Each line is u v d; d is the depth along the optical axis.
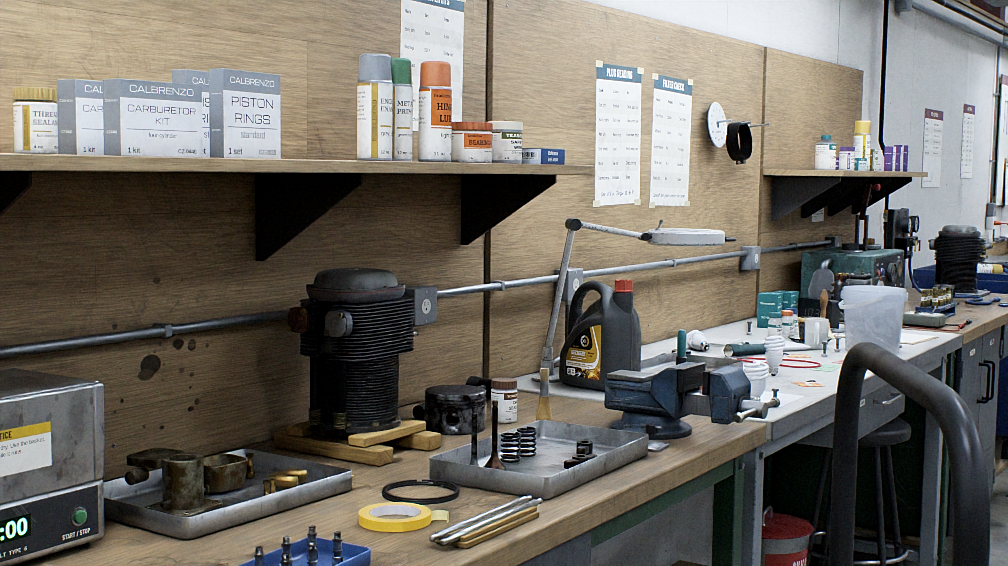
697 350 3.712
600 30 3.444
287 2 2.383
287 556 1.555
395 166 2.212
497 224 3.060
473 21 2.918
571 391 2.998
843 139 5.336
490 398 2.876
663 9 3.818
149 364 2.148
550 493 2.008
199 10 2.196
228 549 1.730
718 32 4.185
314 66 2.459
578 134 3.376
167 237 2.166
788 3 4.730
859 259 4.637
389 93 2.302
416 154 2.762
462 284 2.947
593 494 2.050
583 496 2.037
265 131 2.019
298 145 2.435
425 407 2.529
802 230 4.964
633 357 3.005
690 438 2.490
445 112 2.442
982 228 7.931
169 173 2.161
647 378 2.540
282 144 2.396
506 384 2.600
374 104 2.287
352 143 2.573
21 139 1.654
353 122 2.571
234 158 1.877
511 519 1.850
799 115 4.850
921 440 4.386
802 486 4.638
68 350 2.004
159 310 2.161
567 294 3.288
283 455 2.295
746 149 4.300
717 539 2.657
